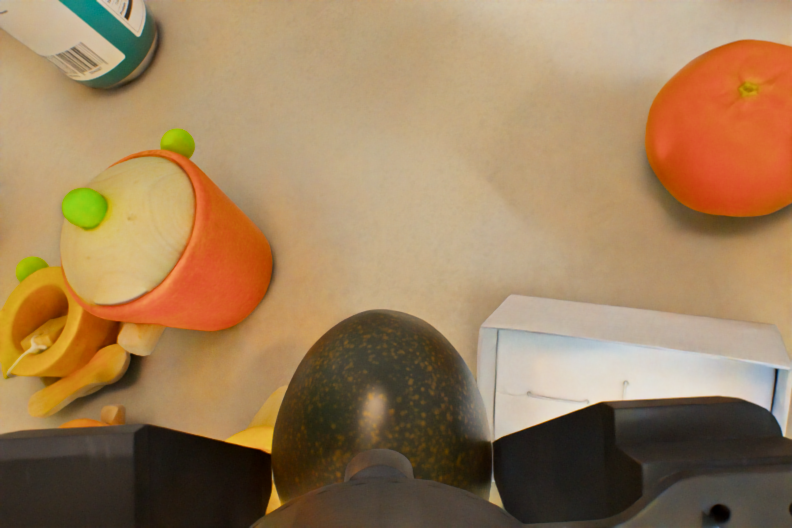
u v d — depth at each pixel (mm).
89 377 309
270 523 78
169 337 322
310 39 359
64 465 104
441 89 316
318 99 342
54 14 338
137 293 247
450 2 333
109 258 243
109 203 246
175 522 119
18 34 346
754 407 109
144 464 108
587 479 120
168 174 257
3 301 372
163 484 115
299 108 344
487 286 273
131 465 104
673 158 223
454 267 281
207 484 133
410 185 303
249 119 354
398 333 166
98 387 316
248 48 374
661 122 225
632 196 264
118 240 242
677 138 220
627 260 256
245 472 154
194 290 257
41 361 297
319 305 298
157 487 113
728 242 245
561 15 307
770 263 238
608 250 260
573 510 126
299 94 348
